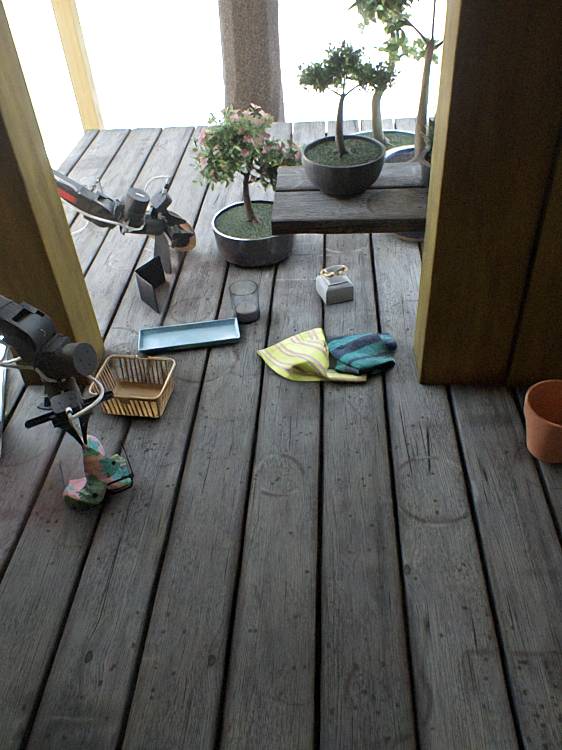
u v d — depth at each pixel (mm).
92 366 1199
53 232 1381
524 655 1026
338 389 1525
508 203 1218
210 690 1015
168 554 1208
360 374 1530
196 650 1065
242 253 1903
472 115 1118
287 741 952
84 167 2624
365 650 1048
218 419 1473
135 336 1732
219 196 2347
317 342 1591
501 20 1021
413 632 1066
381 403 1481
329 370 1572
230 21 3295
